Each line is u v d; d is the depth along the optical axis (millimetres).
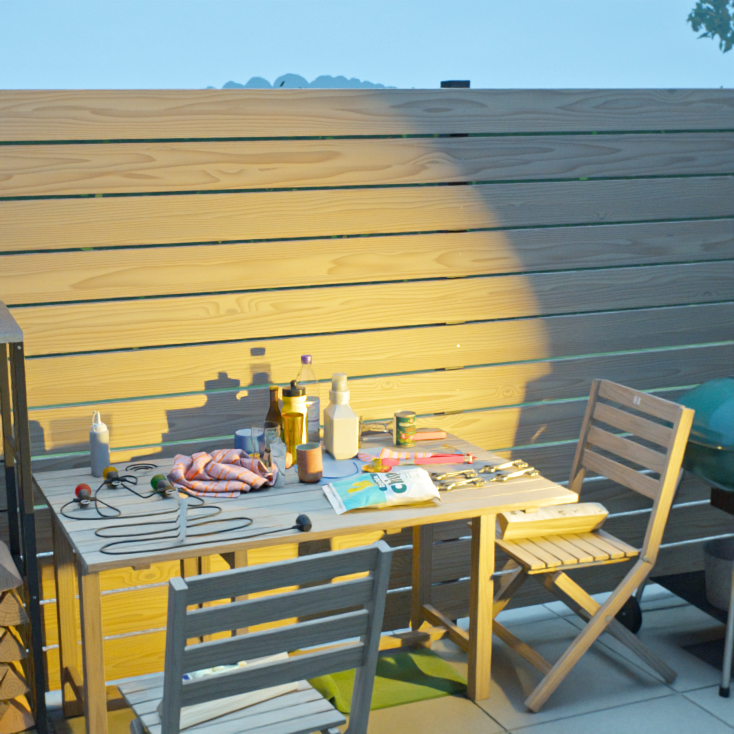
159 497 3009
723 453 3359
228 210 3320
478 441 3780
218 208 3308
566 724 3277
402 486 2904
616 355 3904
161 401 3367
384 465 3224
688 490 4135
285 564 2147
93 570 2564
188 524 2801
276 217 3375
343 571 2214
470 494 3000
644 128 3758
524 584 3965
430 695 3442
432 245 3574
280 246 3398
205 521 2805
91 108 3125
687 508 4151
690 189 3871
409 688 3477
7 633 2941
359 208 3462
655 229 3854
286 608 2193
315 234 3429
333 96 3361
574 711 3350
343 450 3310
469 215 3598
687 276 3940
